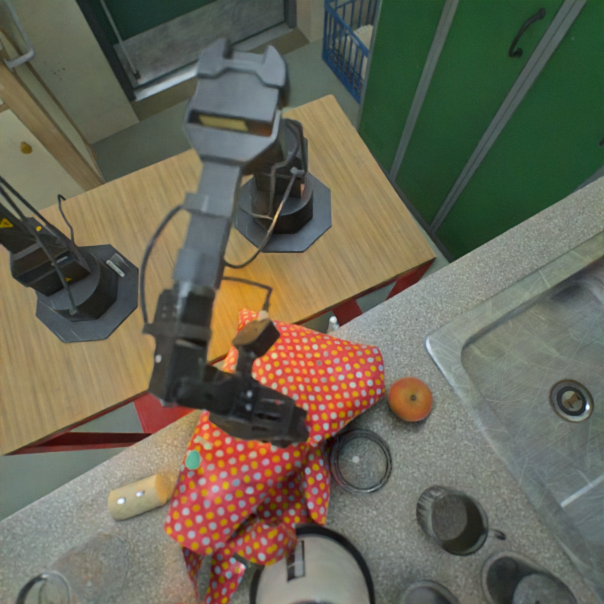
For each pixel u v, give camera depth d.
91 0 1.621
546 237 0.750
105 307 0.779
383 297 1.680
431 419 0.658
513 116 1.052
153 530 0.620
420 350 0.693
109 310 0.789
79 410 0.741
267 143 0.413
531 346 0.860
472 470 0.633
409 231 0.832
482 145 1.199
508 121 1.074
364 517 0.617
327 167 0.885
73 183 1.523
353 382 0.604
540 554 0.596
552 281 0.721
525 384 0.836
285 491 0.611
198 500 0.517
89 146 1.851
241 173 0.427
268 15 2.066
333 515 0.619
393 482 0.631
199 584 0.596
